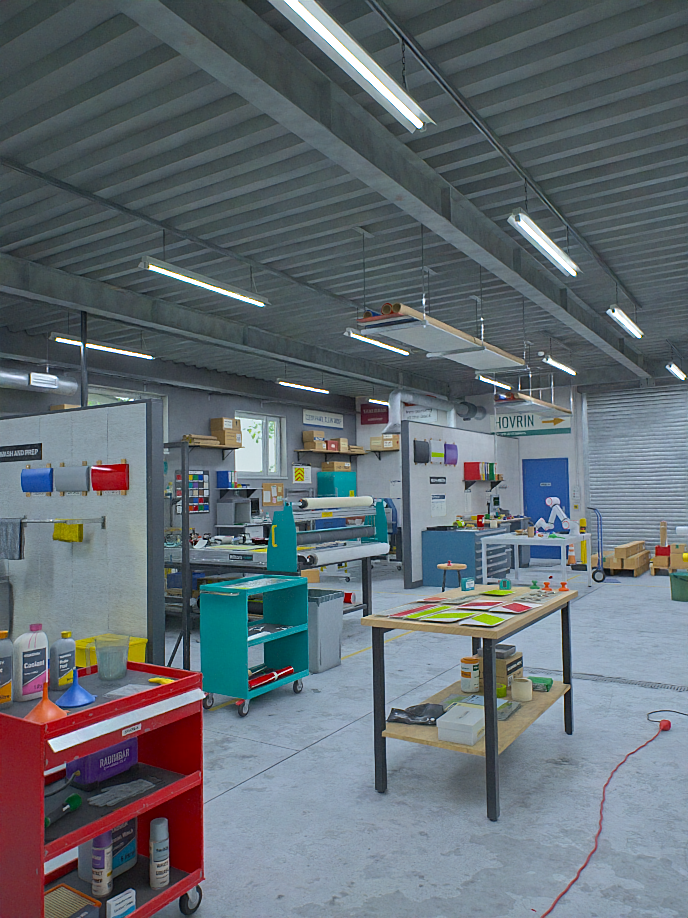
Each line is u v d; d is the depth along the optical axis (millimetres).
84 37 3530
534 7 3386
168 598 5174
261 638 4747
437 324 6159
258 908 2496
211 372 12800
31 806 1972
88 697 2258
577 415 14171
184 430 12173
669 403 13213
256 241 6437
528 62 3718
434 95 4012
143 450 4766
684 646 6424
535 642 6699
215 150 4599
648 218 5926
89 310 7385
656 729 4254
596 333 9229
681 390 13107
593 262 7038
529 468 14675
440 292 8129
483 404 15257
